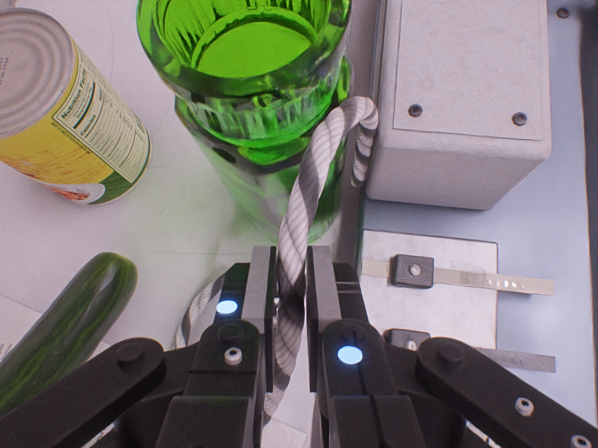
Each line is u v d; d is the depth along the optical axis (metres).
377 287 0.233
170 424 0.064
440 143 0.186
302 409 0.259
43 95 0.211
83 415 0.071
